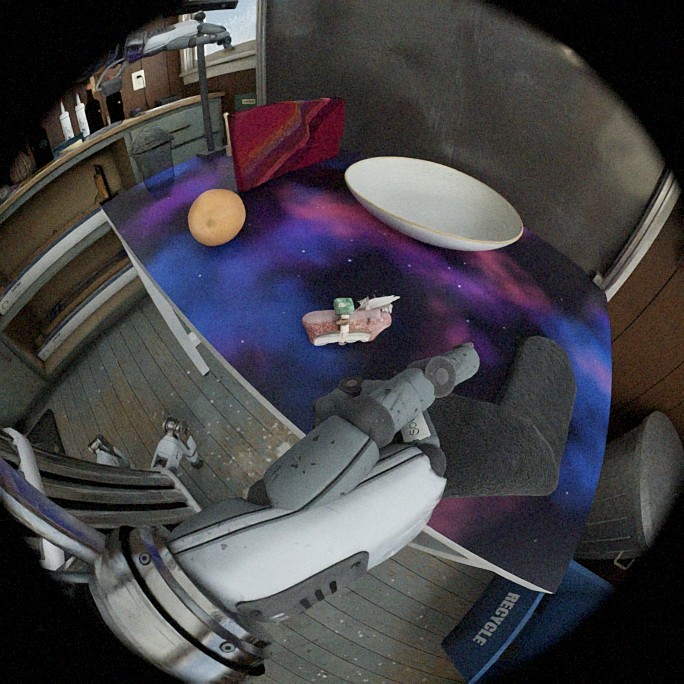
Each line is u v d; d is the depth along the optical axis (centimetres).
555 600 44.4
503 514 14.9
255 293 25.2
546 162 28.3
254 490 6.8
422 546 34.1
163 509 41.7
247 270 27.0
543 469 14.2
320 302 25.0
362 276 27.3
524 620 30.0
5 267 59.1
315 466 6.7
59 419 78.9
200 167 46.2
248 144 31.2
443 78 28.6
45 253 62.5
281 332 22.9
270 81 46.7
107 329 109.6
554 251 36.1
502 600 45.5
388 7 20.5
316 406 11.2
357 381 12.0
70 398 86.0
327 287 26.1
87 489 24.7
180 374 100.6
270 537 5.4
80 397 87.5
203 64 31.0
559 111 20.5
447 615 54.0
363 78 36.3
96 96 53.8
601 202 25.1
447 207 37.2
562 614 35.4
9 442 14.7
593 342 25.0
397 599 59.4
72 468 24.8
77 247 73.4
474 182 37.0
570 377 20.9
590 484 15.3
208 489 77.2
